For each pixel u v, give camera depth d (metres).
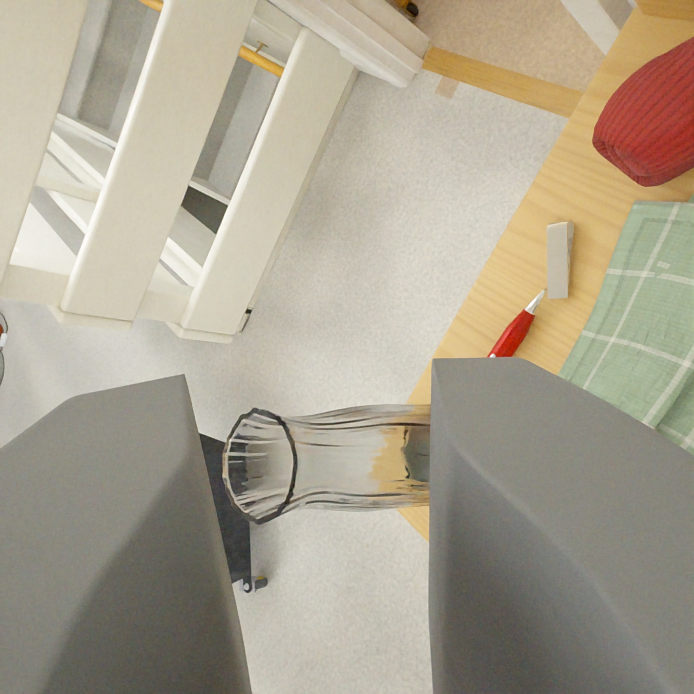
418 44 1.592
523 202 0.499
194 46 1.423
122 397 0.078
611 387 0.422
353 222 1.724
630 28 0.460
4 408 3.160
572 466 0.057
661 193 0.433
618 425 0.064
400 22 1.526
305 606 1.694
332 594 1.636
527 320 0.473
